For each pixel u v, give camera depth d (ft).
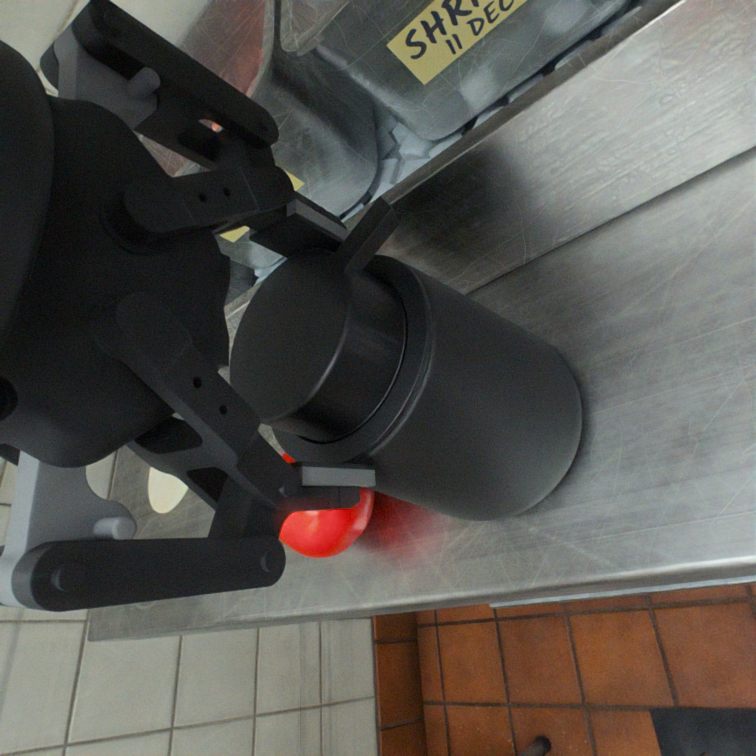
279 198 0.536
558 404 0.719
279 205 0.535
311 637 3.444
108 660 2.551
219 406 0.403
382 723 3.592
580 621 3.392
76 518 0.344
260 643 3.165
